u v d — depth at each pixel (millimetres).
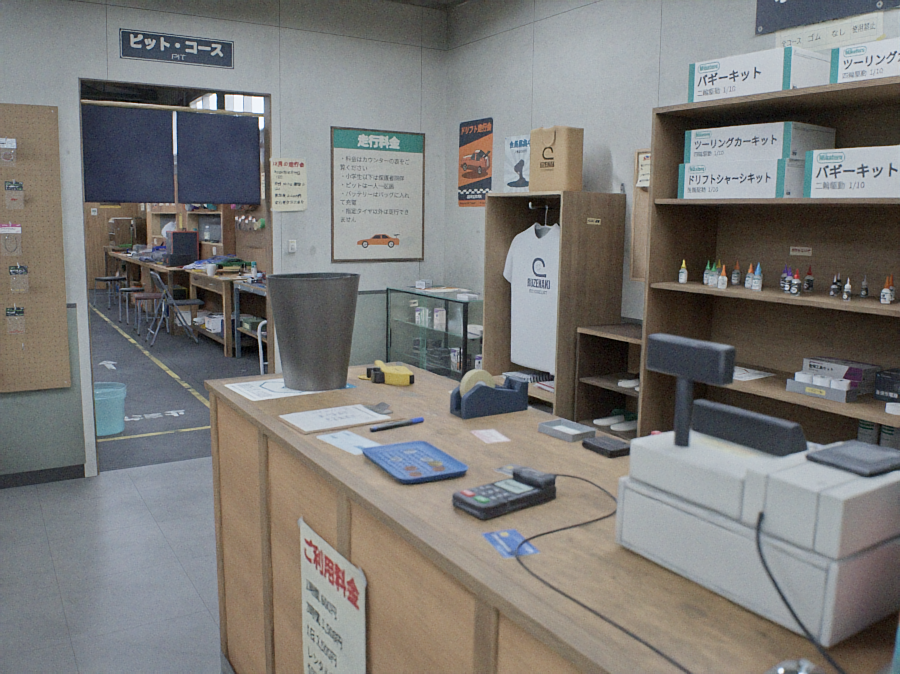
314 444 1534
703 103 2652
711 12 3065
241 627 2037
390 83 4601
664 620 870
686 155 2808
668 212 2946
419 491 1280
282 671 1757
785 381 2697
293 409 1808
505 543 1077
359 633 1323
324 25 4333
